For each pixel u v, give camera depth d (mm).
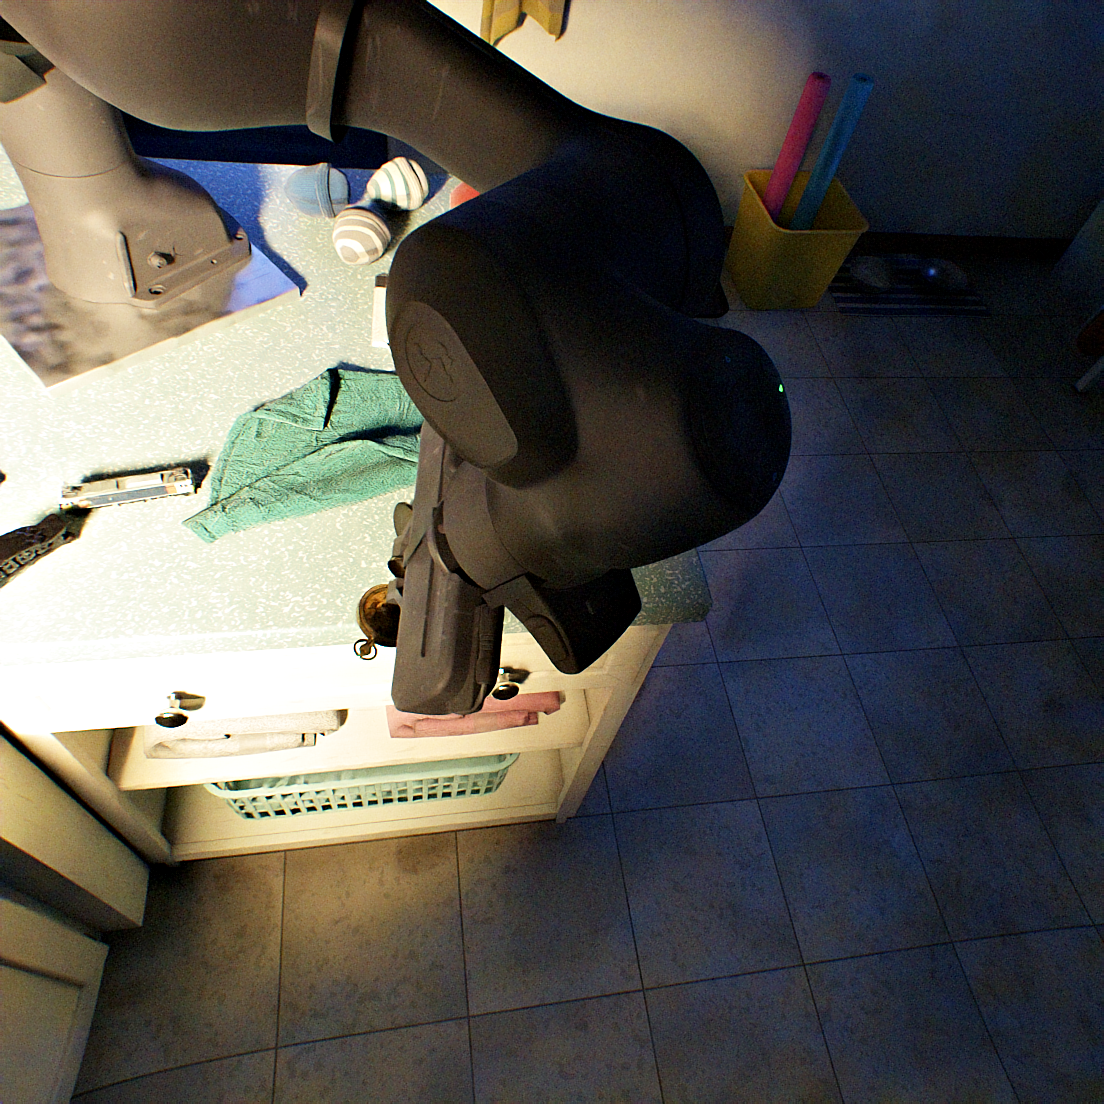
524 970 1412
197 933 1372
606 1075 1341
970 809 1706
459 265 302
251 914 1400
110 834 1158
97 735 1069
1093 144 2665
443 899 1458
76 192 825
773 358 2460
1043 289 2890
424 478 519
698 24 2166
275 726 1109
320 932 1399
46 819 958
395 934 1414
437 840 1514
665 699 1748
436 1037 1336
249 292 960
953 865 1631
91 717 826
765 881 1559
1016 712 1860
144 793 1251
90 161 810
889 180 2651
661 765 1661
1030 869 1650
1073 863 1671
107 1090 1249
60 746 917
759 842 1600
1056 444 2418
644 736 1691
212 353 918
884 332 2612
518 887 1487
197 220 931
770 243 2379
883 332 2611
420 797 1416
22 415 830
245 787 1385
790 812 1645
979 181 2706
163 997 1315
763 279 2480
